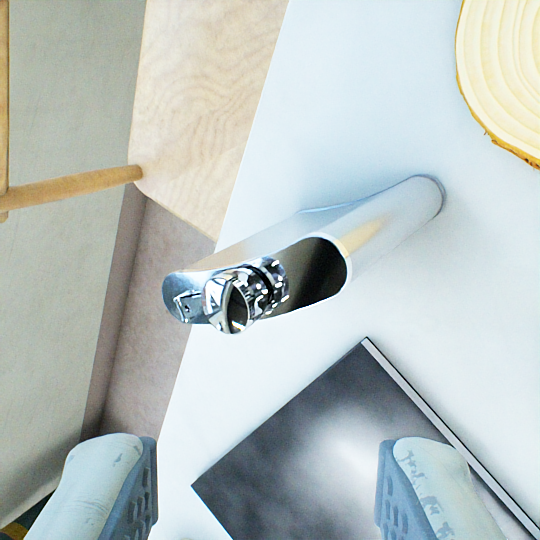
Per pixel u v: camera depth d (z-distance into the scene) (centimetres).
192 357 42.4
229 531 45.4
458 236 28.2
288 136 31.6
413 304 30.8
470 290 28.7
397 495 8.4
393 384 32.0
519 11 22.7
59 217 122.7
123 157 129.1
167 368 164.2
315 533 39.9
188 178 75.7
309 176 31.7
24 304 128.8
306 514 39.7
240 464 41.9
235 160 70.6
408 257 30.0
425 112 27.0
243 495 42.9
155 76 72.8
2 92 60.2
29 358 141.3
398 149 28.4
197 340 41.5
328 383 34.6
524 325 27.8
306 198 32.3
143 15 111.4
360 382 33.3
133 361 172.2
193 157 74.2
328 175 31.0
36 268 125.5
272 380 38.6
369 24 27.1
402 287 30.8
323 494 38.1
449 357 30.7
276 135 32.0
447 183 27.6
